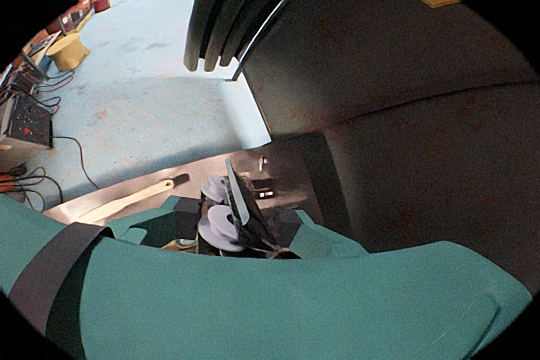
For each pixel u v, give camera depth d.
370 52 0.320
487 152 0.204
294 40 0.503
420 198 0.429
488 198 0.225
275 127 1.012
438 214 0.380
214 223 0.059
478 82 0.131
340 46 0.380
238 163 0.412
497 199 0.199
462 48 0.099
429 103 0.288
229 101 1.207
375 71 0.357
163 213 0.054
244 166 0.418
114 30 0.587
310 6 0.294
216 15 0.398
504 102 0.103
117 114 0.896
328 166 0.768
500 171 0.182
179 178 0.364
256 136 1.305
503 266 0.139
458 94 0.204
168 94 1.027
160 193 0.349
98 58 0.668
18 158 0.362
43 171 0.644
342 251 0.052
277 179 0.451
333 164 0.734
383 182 0.542
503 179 0.177
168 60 0.967
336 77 0.486
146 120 0.993
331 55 0.435
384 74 0.342
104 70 0.747
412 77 0.280
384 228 0.601
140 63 0.875
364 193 0.642
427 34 0.141
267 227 0.072
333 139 0.667
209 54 0.650
